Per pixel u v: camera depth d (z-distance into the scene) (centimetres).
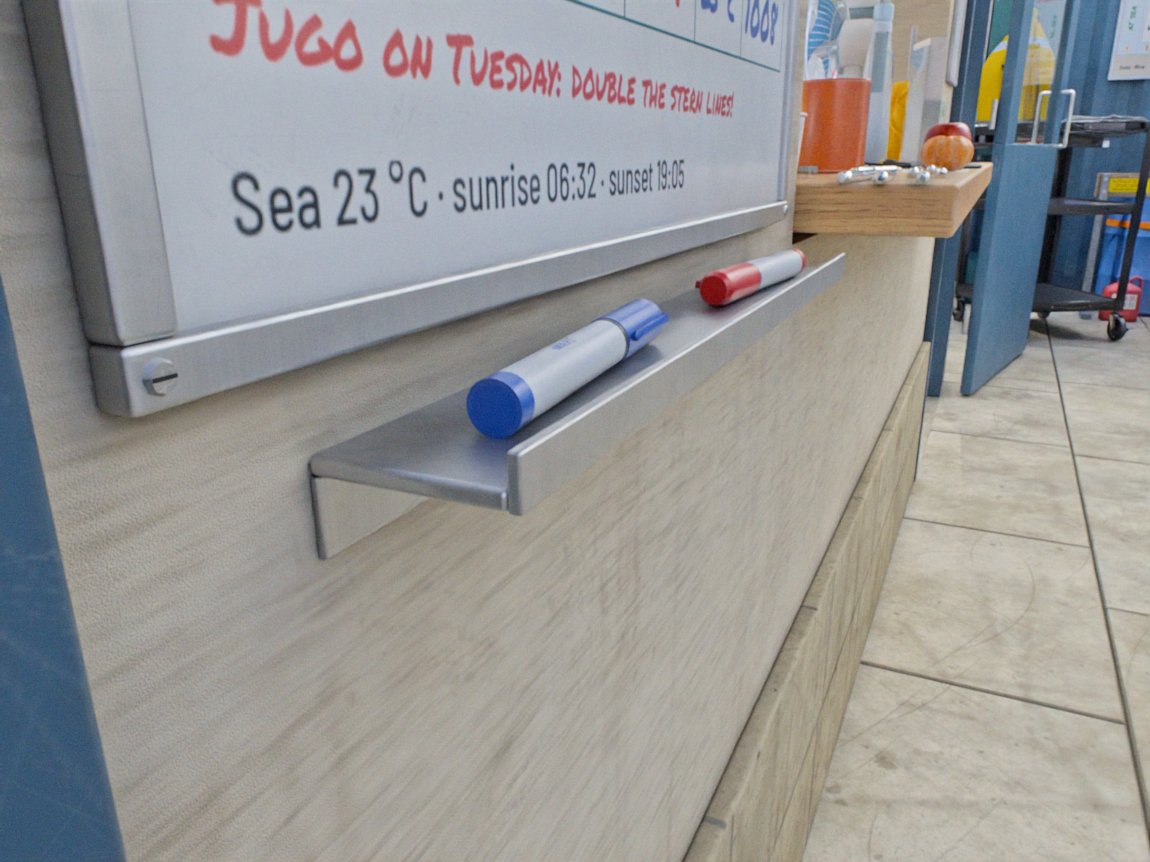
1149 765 135.0
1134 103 528.5
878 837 121.1
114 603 17.6
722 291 42.1
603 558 41.9
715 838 66.0
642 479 45.5
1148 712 147.7
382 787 27.2
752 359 64.0
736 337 34.7
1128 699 151.2
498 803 34.9
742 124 51.6
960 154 103.1
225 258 18.2
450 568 29.2
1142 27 514.0
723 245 53.4
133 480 17.6
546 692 37.8
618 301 39.4
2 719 13.1
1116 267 504.6
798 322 77.8
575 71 31.4
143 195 15.8
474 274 26.2
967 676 158.2
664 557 50.7
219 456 19.6
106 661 17.6
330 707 24.3
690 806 64.4
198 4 16.8
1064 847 119.3
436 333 26.7
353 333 21.5
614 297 39.0
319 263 20.8
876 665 162.1
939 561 202.6
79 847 14.6
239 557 20.5
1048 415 313.9
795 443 84.2
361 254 22.1
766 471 73.6
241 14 17.8
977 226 585.3
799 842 111.2
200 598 19.6
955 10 188.5
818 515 104.1
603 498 40.9
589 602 41.0
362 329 21.8
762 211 56.7
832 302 93.3
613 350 29.2
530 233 29.9
